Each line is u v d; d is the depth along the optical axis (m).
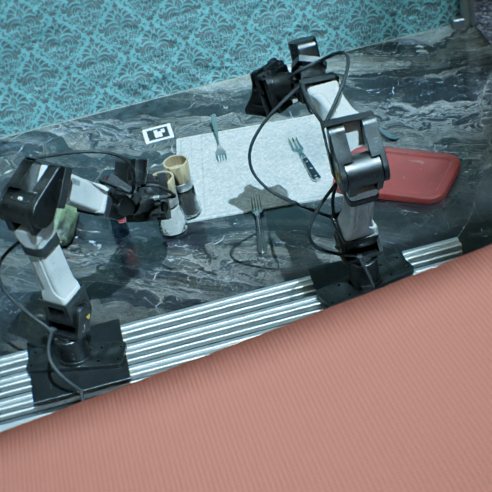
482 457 0.282
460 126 3.217
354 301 0.359
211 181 3.198
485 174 3.038
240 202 3.105
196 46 3.516
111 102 3.558
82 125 3.530
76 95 3.525
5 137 3.550
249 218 3.054
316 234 2.961
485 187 2.997
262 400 0.332
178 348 2.710
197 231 3.048
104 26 3.432
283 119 3.380
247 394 0.336
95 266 3.005
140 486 0.316
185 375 0.355
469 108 3.276
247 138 3.328
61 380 2.649
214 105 3.496
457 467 0.282
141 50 3.491
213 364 0.356
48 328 2.632
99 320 2.844
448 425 0.296
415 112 3.302
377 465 0.292
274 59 2.762
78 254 3.054
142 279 2.936
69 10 3.387
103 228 3.122
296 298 2.786
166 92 3.574
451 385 0.309
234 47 3.540
